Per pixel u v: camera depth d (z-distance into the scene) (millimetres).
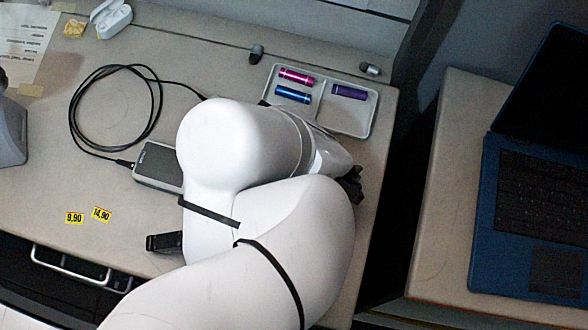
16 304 1299
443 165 759
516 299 705
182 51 786
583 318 701
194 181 439
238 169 426
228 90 771
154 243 666
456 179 753
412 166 952
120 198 712
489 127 783
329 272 364
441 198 743
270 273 332
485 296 704
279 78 779
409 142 1039
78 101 741
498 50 761
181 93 765
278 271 331
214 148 429
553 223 726
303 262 346
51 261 1315
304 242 353
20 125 712
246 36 800
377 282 993
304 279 344
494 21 703
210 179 432
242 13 788
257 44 780
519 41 726
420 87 921
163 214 709
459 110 788
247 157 425
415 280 705
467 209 741
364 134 759
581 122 695
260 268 330
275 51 796
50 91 753
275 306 330
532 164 752
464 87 800
